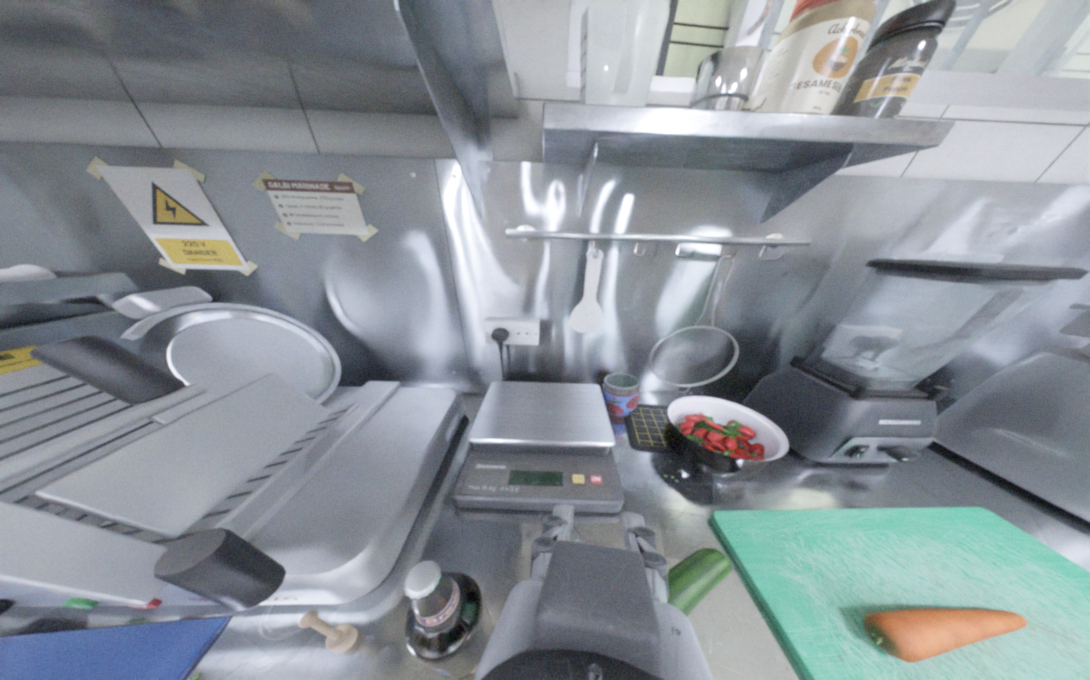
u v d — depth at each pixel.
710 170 0.463
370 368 0.702
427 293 0.585
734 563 0.358
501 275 0.564
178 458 0.210
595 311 0.525
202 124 0.426
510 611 0.089
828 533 0.387
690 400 0.602
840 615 0.301
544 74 0.399
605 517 0.412
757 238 0.479
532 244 0.529
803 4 0.309
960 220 0.514
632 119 0.309
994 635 0.281
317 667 0.262
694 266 0.558
